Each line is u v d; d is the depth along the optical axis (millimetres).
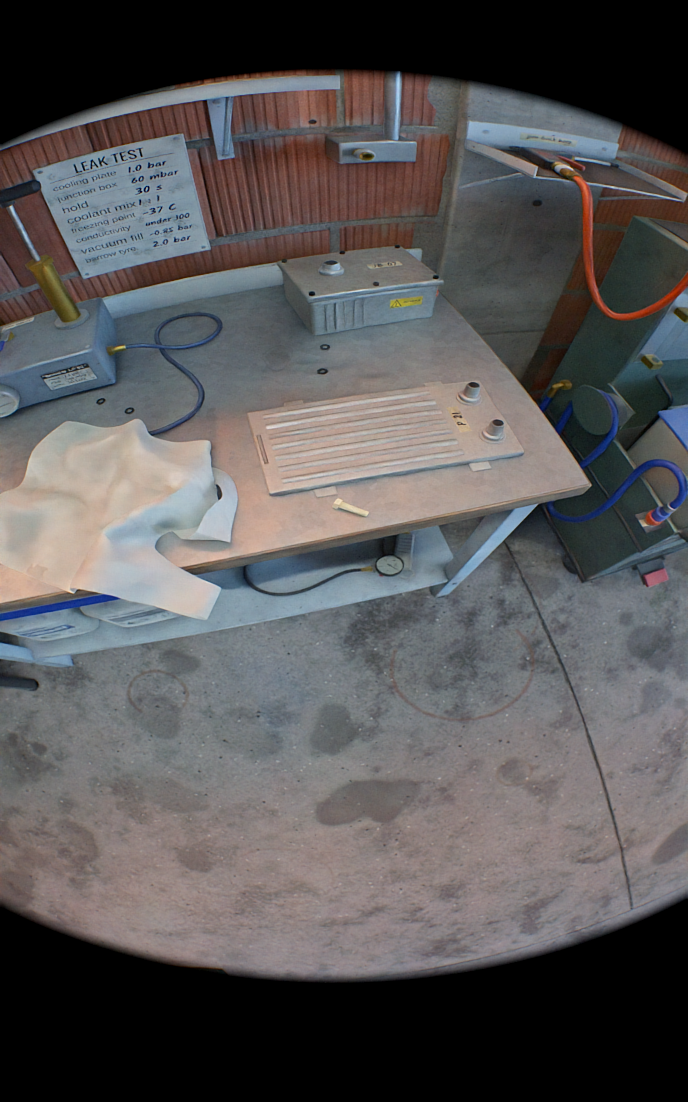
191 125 414
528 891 982
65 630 1085
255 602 1205
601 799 1127
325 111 428
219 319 748
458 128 478
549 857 1043
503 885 1004
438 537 1271
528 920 915
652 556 1243
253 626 1405
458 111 438
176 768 1214
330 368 699
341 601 1204
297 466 609
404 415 640
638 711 1250
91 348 602
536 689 1303
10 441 660
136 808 1148
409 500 603
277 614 1192
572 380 1014
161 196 550
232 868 1060
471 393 632
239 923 947
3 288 637
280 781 1201
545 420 655
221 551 578
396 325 741
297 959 861
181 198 566
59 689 1313
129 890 993
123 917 927
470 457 615
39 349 609
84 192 492
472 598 1430
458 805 1154
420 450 620
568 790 1152
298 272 666
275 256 760
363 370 696
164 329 753
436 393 661
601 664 1326
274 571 1239
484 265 843
